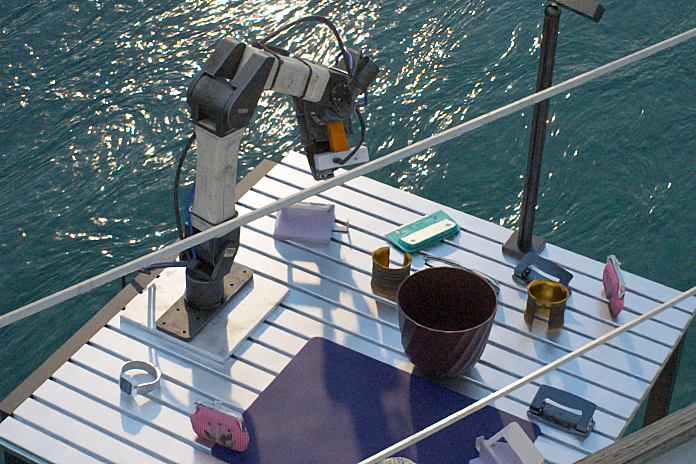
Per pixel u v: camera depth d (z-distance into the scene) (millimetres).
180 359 2451
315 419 2340
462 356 2356
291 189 2805
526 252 2658
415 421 2342
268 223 2724
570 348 2483
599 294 2592
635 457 1654
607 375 2434
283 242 2695
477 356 2383
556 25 2403
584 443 2314
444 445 2303
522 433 2229
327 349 2466
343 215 2747
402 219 2742
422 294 2448
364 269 2629
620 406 2378
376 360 2448
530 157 2558
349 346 2475
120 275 988
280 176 2836
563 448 2304
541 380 2422
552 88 1150
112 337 2476
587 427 2317
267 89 2379
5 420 2320
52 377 2403
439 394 2390
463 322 2471
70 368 2416
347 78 2556
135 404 2357
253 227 2715
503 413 2360
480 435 2321
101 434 2304
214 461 2267
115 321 2507
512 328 2522
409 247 2664
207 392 2382
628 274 2636
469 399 2383
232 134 2339
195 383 2398
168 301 2535
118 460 2262
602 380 2424
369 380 2411
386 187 2817
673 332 2519
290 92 2431
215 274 2452
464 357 2362
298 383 2402
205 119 2350
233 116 2300
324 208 2645
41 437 2294
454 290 2451
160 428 2323
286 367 2430
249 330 2484
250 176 2838
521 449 2214
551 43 2412
